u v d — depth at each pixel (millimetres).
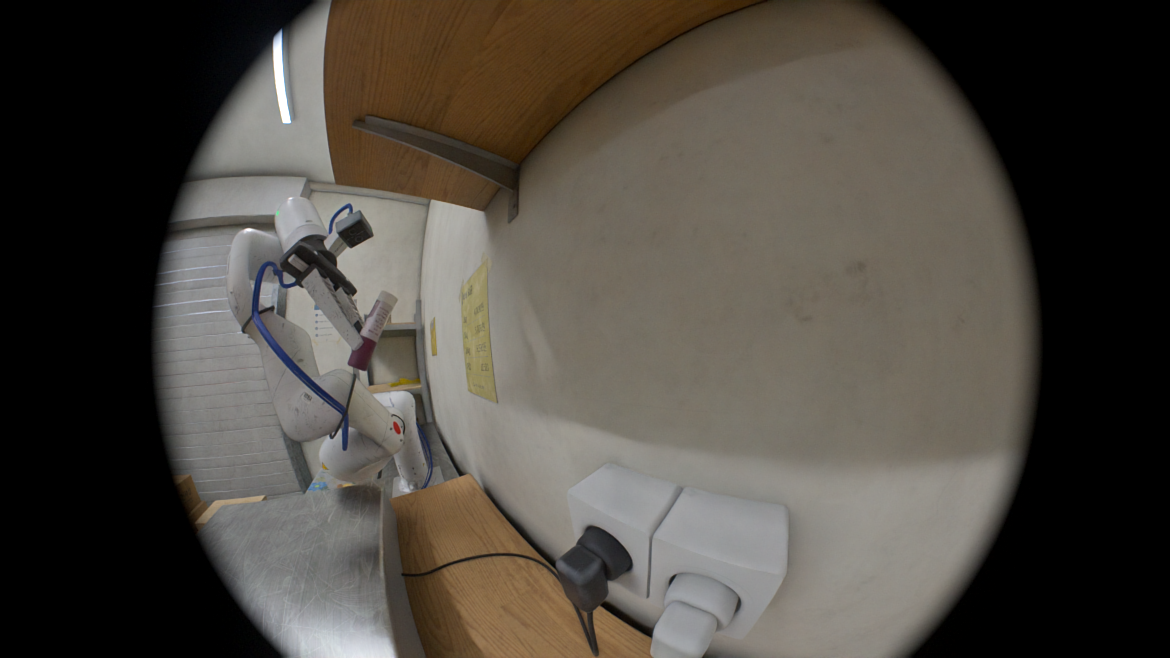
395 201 1235
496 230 261
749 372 85
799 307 69
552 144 172
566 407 175
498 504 375
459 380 449
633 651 84
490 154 186
